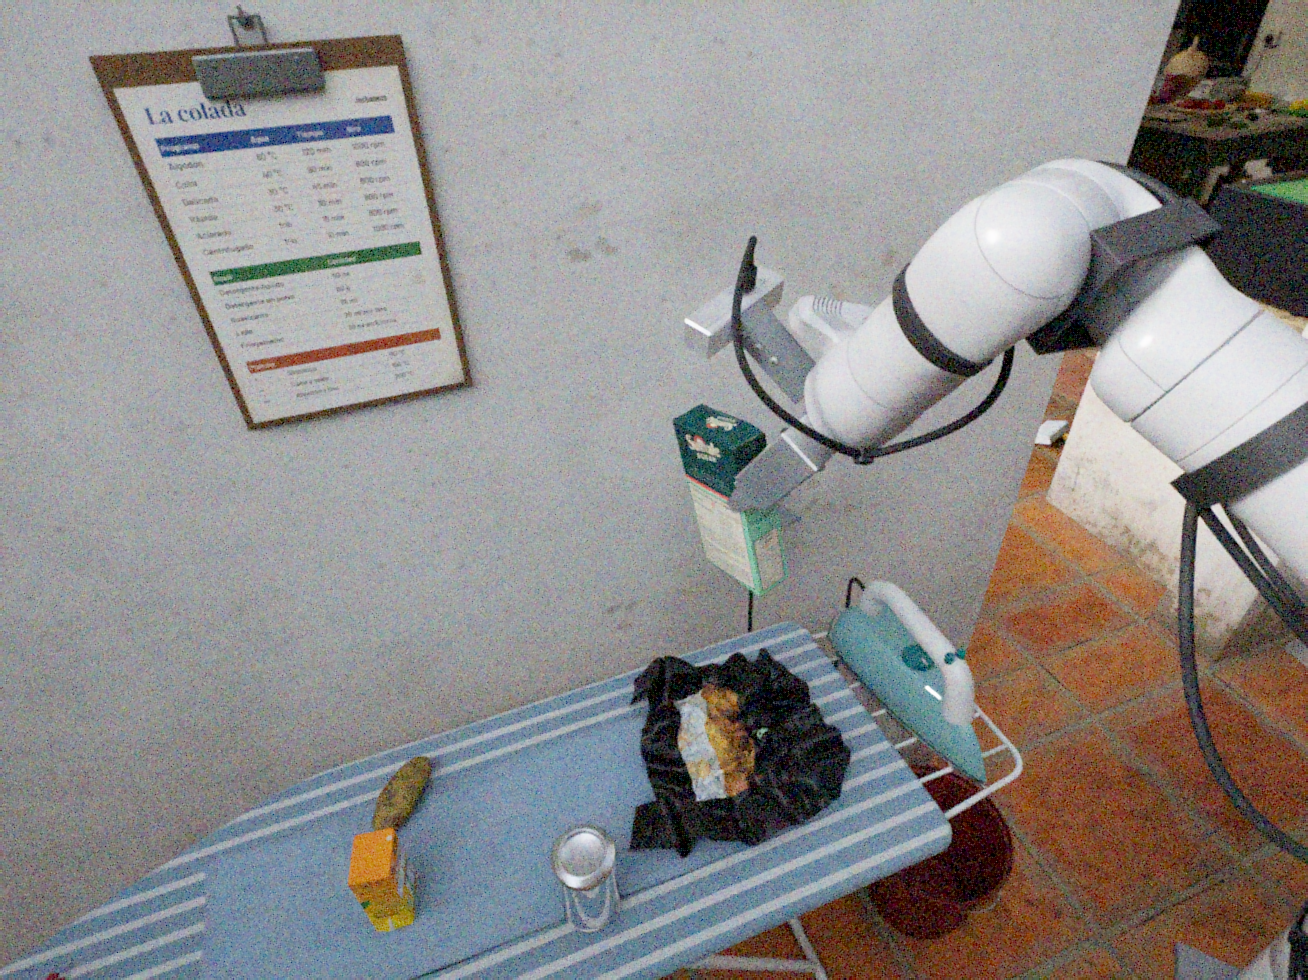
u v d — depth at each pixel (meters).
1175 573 2.133
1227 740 1.898
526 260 0.745
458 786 0.913
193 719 0.912
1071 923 1.562
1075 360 3.606
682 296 0.832
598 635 1.094
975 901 1.361
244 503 0.780
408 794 0.873
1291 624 0.337
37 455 0.681
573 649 1.092
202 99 0.574
